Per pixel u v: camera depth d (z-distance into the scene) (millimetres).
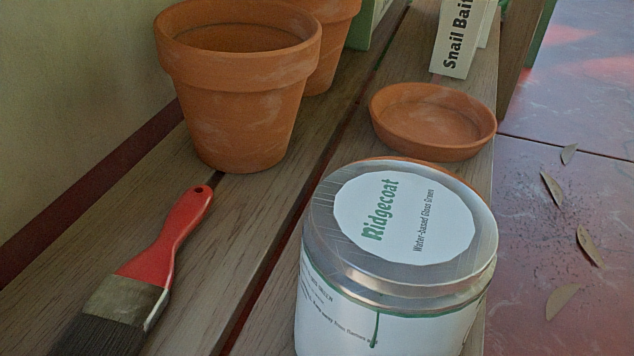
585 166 964
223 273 405
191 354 345
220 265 412
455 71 721
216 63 407
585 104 1172
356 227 264
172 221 429
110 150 628
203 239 434
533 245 778
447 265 247
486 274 263
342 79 699
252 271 409
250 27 534
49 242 559
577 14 1705
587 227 820
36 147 507
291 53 420
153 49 664
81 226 437
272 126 475
